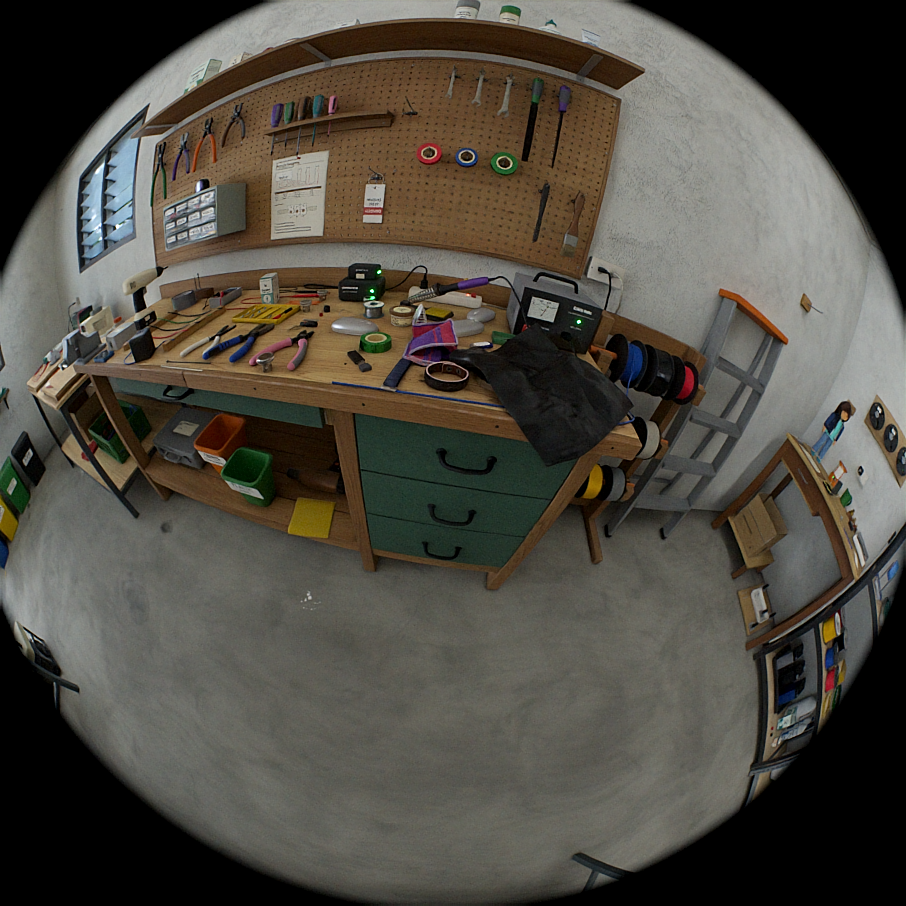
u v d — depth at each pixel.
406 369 0.492
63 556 0.492
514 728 0.660
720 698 0.564
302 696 0.654
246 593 0.878
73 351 0.356
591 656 0.869
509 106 0.417
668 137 0.355
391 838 0.254
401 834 0.277
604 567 1.184
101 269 0.633
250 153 0.485
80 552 0.595
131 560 0.754
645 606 1.028
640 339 0.780
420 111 0.449
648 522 1.402
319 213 0.677
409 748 0.582
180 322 0.605
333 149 0.528
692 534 1.352
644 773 0.395
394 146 0.534
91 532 0.713
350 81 0.350
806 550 0.738
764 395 0.875
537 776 0.496
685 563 1.200
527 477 0.599
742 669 0.640
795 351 0.663
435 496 0.672
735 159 0.277
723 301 0.651
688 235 0.576
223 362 0.465
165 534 0.925
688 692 0.656
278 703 0.606
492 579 1.020
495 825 0.324
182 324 0.602
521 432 0.455
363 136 0.505
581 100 0.352
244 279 0.823
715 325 0.711
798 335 0.606
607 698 0.722
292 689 0.663
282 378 0.444
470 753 0.583
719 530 1.382
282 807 0.260
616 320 0.756
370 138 0.511
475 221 0.704
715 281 0.646
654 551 1.259
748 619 0.852
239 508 0.895
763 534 0.962
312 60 0.245
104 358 0.425
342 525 0.938
